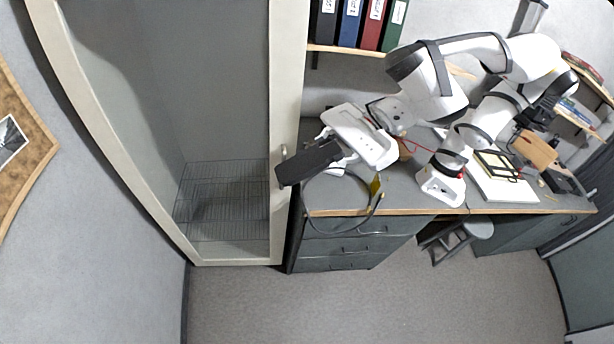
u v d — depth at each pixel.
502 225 1.294
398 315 1.366
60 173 0.470
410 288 1.468
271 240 1.151
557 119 0.796
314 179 0.821
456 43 0.233
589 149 0.849
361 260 1.284
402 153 0.859
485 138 0.471
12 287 0.308
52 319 0.401
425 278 1.505
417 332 1.290
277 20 0.287
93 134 0.492
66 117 0.451
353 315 1.381
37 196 0.398
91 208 0.613
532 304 1.293
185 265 1.481
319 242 1.015
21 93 0.270
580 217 0.920
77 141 0.518
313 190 0.792
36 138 0.359
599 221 0.840
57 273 0.453
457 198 0.744
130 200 0.853
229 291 1.477
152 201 0.802
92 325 0.546
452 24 0.505
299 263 1.268
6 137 0.274
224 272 1.550
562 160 1.142
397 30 0.473
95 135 0.497
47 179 0.426
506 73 0.238
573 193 0.862
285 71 0.397
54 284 0.436
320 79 0.870
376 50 0.580
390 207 0.756
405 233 0.974
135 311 0.811
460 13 0.440
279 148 0.608
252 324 1.358
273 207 0.880
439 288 1.456
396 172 0.854
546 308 1.246
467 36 0.217
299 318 1.379
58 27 0.205
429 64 0.262
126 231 0.819
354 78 0.855
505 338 1.172
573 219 0.944
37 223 0.400
